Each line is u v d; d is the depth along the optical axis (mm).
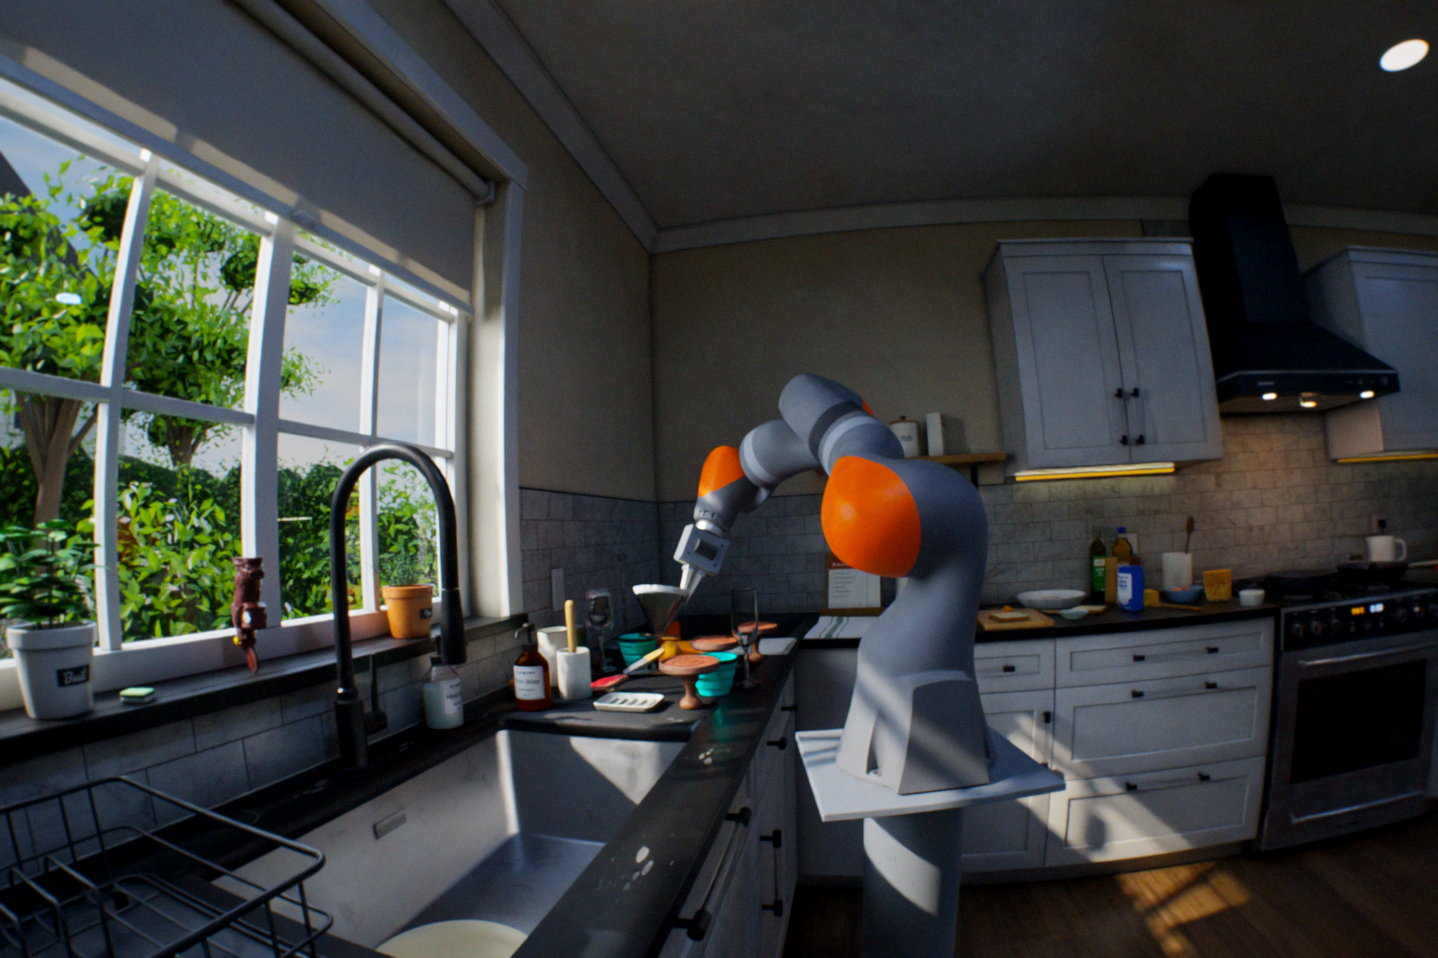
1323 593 1608
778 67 1604
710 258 2666
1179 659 1643
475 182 1416
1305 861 1424
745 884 1021
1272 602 1675
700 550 1488
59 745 433
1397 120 1320
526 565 1543
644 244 2632
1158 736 1643
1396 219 1888
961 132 1900
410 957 626
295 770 776
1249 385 1706
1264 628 1569
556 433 1768
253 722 717
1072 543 2278
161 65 600
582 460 1939
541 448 1673
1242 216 1894
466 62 1273
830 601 2375
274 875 590
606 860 597
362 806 763
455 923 673
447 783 963
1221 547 2126
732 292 2637
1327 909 1170
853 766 824
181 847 514
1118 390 1915
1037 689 1740
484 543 1455
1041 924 1526
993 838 1745
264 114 803
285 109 847
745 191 2350
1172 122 1664
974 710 742
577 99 1708
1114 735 1679
